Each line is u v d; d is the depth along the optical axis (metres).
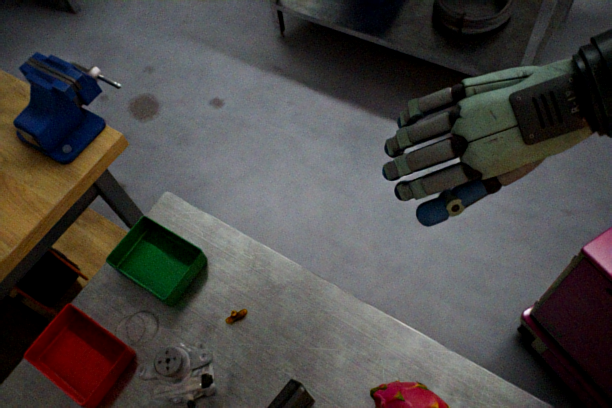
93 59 2.553
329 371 0.785
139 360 0.835
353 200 1.932
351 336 0.808
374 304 1.713
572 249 1.718
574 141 0.305
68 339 0.867
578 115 0.297
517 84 0.311
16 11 2.851
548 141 0.304
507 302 1.656
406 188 0.352
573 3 2.307
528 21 2.013
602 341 1.192
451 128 0.321
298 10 2.232
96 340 0.859
